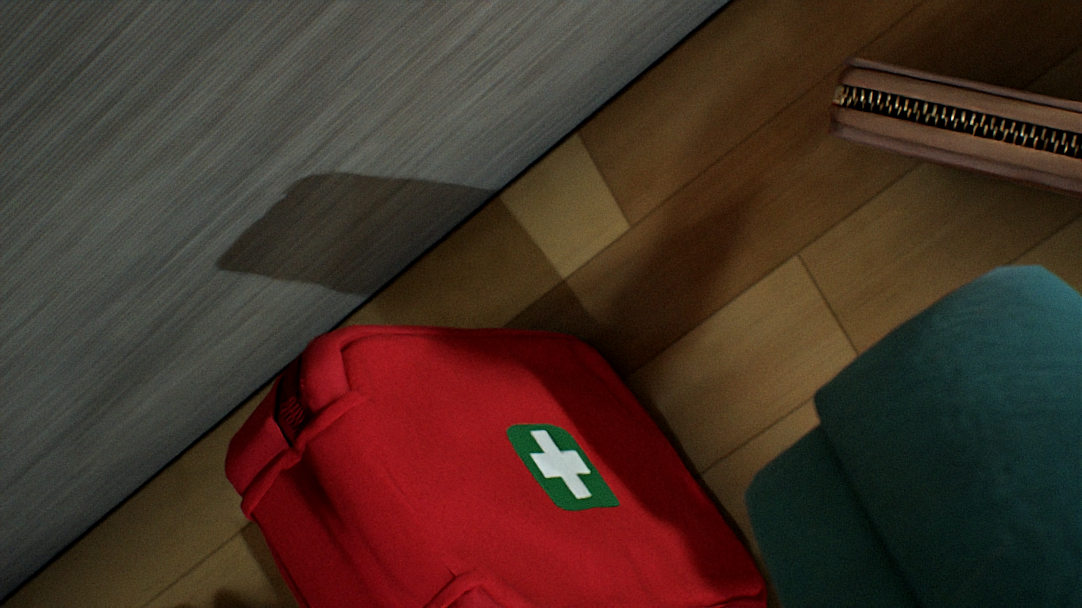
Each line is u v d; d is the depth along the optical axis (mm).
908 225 532
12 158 454
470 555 442
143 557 697
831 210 546
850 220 542
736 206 564
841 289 543
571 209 597
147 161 487
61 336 556
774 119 558
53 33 416
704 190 570
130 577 701
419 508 446
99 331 565
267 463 471
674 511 529
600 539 485
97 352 578
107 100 452
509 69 541
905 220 533
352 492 451
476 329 542
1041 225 510
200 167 504
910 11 535
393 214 593
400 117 535
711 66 571
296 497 463
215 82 469
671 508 529
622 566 484
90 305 547
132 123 467
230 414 677
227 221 541
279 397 482
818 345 546
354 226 587
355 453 454
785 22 558
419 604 439
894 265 534
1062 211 507
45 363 567
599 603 468
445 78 527
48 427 612
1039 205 511
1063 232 507
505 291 610
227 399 667
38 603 728
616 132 589
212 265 562
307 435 461
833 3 549
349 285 628
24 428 603
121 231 515
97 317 556
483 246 616
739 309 561
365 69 500
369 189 568
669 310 575
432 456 462
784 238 554
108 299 549
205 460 682
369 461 452
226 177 516
